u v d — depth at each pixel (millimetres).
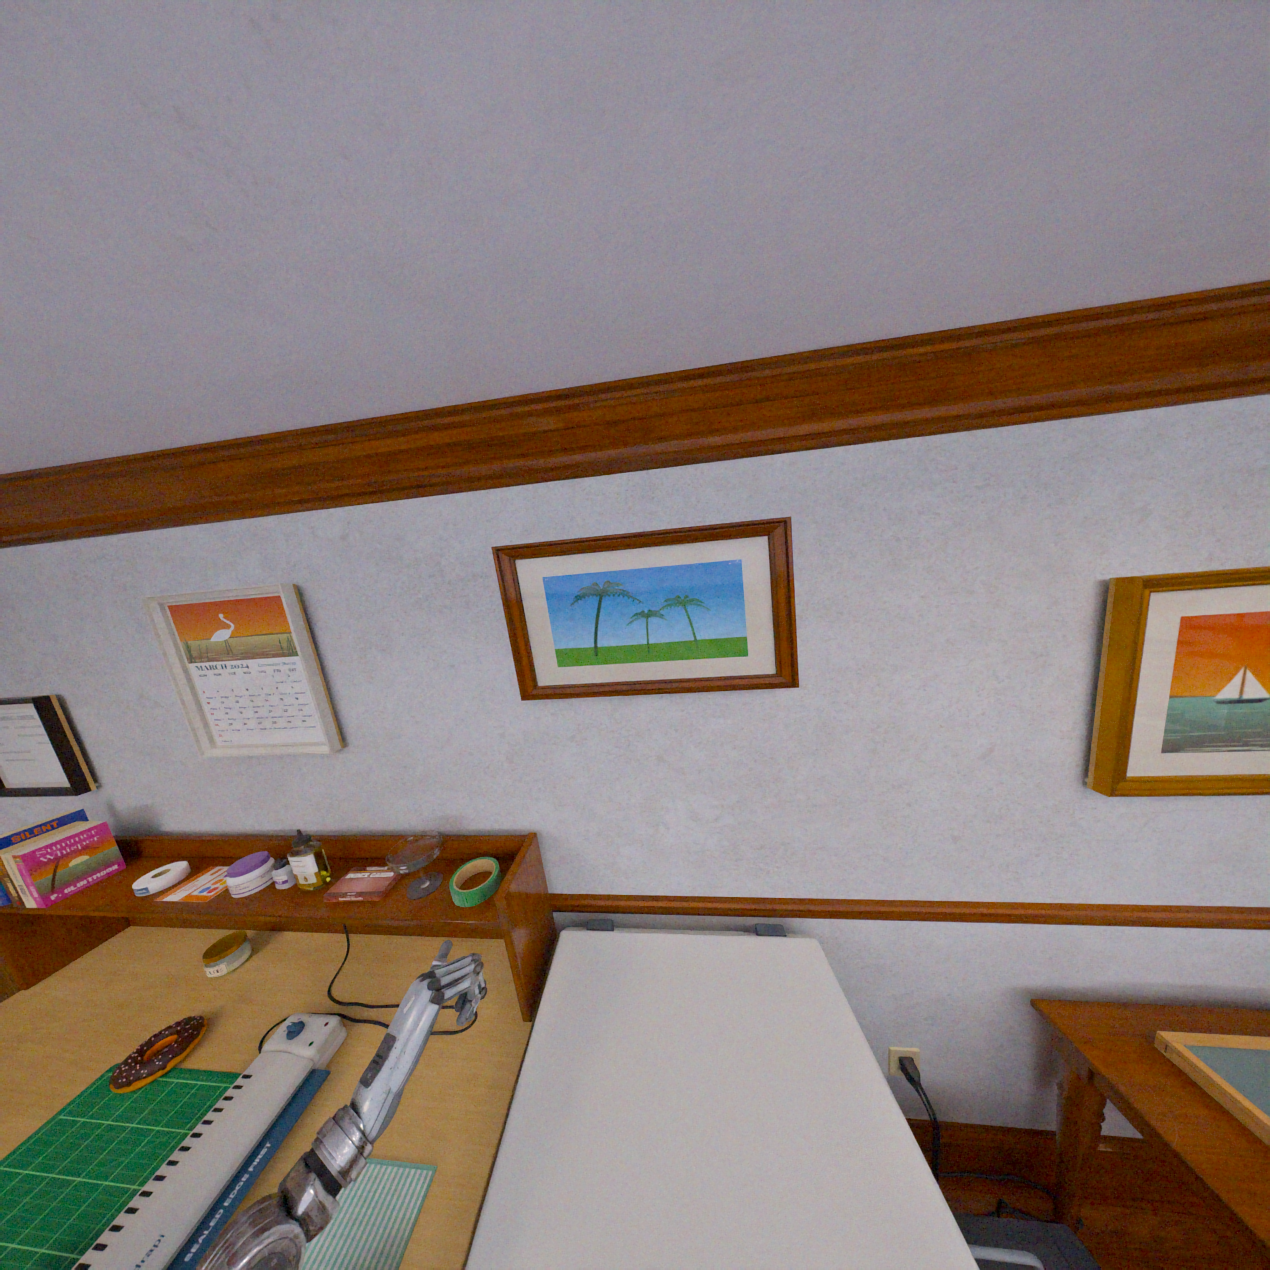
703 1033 532
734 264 341
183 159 237
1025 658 606
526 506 644
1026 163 276
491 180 261
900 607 611
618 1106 461
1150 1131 525
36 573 781
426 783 779
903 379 496
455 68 207
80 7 178
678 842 742
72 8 178
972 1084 780
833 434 559
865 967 753
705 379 498
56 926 794
